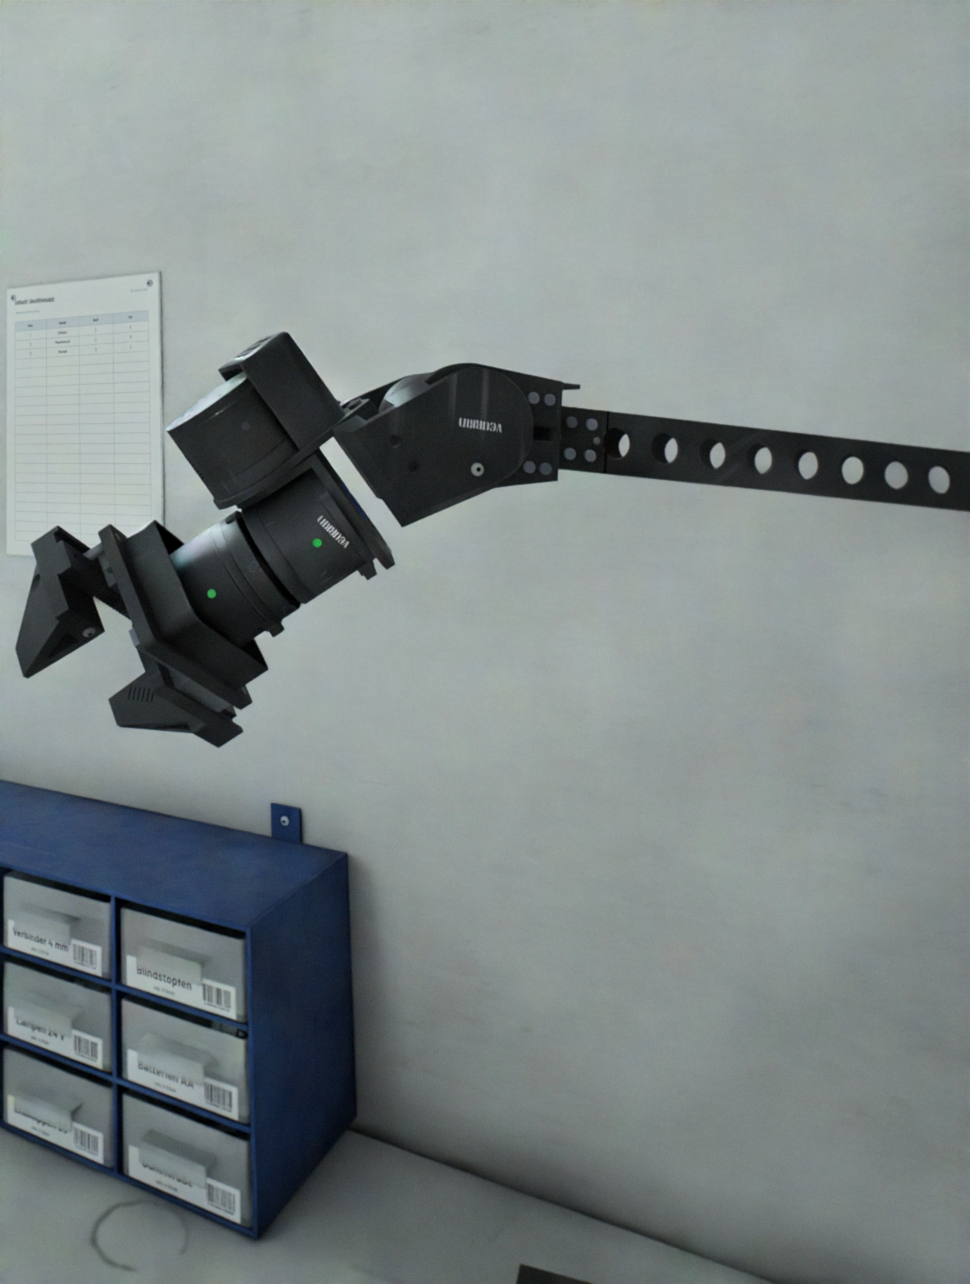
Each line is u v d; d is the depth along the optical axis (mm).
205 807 1045
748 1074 785
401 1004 925
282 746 1007
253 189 1080
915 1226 726
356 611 980
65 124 1221
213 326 1090
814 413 801
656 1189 810
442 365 958
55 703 1153
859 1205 743
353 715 972
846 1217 747
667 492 850
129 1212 827
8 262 1248
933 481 759
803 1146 764
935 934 735
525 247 928
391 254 994
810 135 819
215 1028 920
